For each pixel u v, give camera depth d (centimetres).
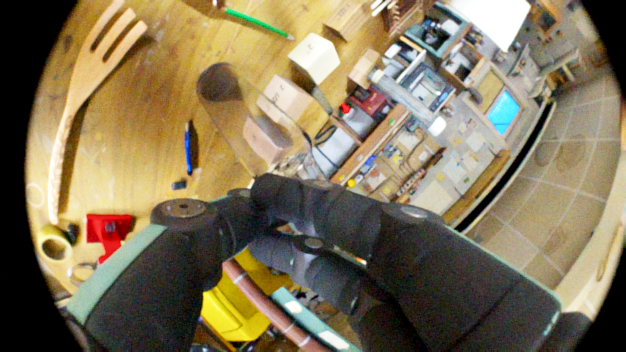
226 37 16.3
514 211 121.8
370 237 5.5
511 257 90.5
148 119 15.1
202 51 15.3
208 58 16.7
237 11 13.9
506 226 121.1
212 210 5.7
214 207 6.0
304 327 72.1
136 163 16.7
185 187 28.0
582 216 33.9
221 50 17.2
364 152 168.5
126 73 8.9
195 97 19.4
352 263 7.4
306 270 7.5
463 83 139.1
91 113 7.0
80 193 8.2
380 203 6.3
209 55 16.5
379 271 5.2
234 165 38.4
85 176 8.7
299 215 7.8
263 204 8.0
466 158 184.8
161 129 17.8
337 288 6.4
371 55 41.3
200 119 22.7
